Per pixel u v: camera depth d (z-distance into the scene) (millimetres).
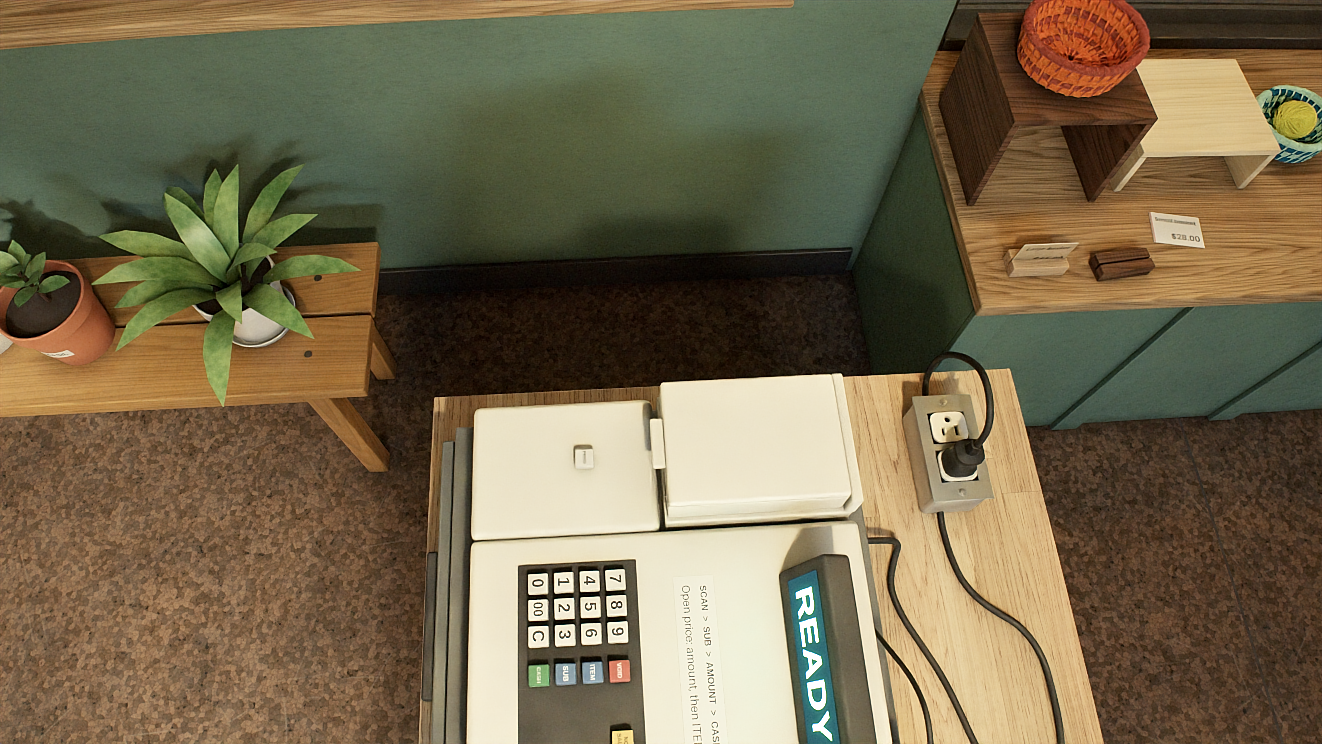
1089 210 1353
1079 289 1287
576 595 619
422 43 1311
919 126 1513
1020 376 1582
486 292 1970
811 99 1477
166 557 1694
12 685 1580
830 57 1389
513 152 1558
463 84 1396
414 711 1575
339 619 1647
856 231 1860
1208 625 1652
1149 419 1846
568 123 1497
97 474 1768
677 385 653
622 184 1664
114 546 1702
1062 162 1395
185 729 1553
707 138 1555
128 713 1563
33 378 1371
